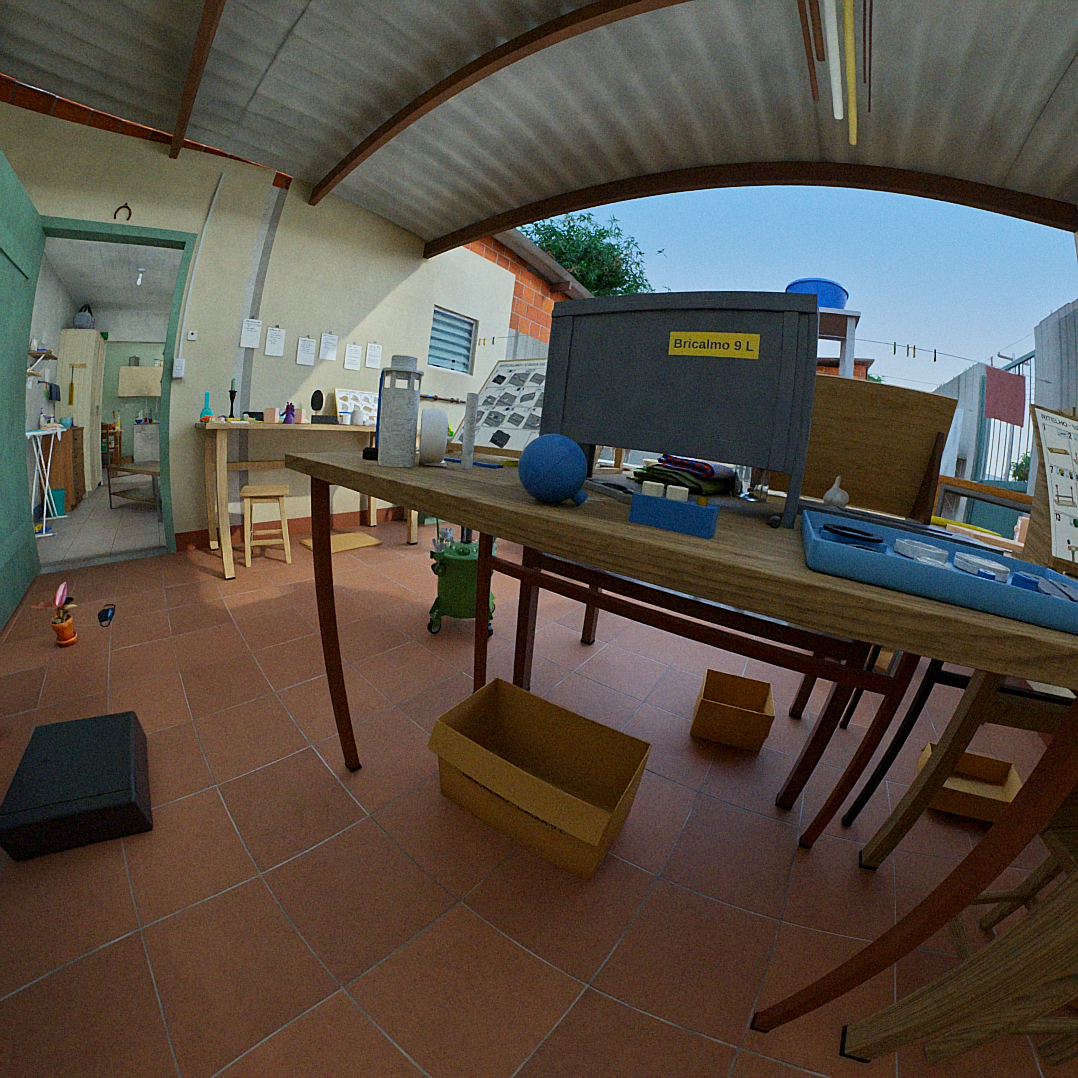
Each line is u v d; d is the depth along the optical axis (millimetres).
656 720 1169
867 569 201
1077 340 681
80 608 935
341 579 1961
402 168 1873
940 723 992
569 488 344
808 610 200
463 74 1019
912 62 425
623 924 499
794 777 760
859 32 432
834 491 706
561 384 529
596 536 278
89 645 782
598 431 505
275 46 630
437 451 583
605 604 889
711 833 723
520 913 515
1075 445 288
